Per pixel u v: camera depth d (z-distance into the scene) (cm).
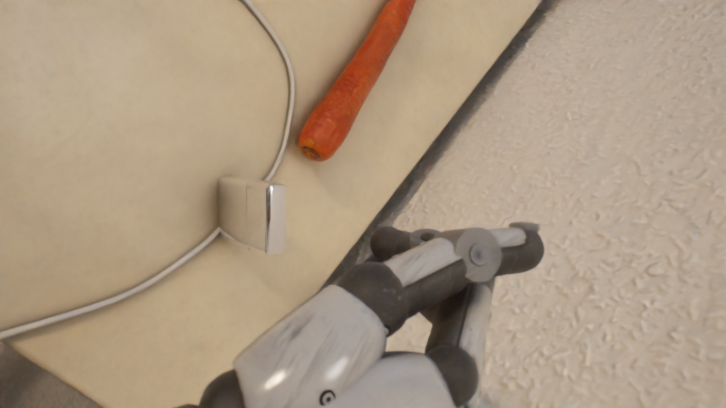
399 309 13.2
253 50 34.2
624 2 50.8
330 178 39.1
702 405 24.5
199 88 32.3
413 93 43.4
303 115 37.1
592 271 32.3
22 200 27.1
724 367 25.2
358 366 12.1
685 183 33.3
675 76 40.3
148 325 31.8
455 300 15.2
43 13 26.9
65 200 28.3
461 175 45.0
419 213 44.3
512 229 15.4
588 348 29.1
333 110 35.6
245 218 31.2
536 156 42.0
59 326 28.8
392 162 42.7
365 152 40.9
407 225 44.0
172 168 31.7
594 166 38.1
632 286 30.3
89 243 29.3
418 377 12.5
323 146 35.1
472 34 47.2
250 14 33.8
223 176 33.5
